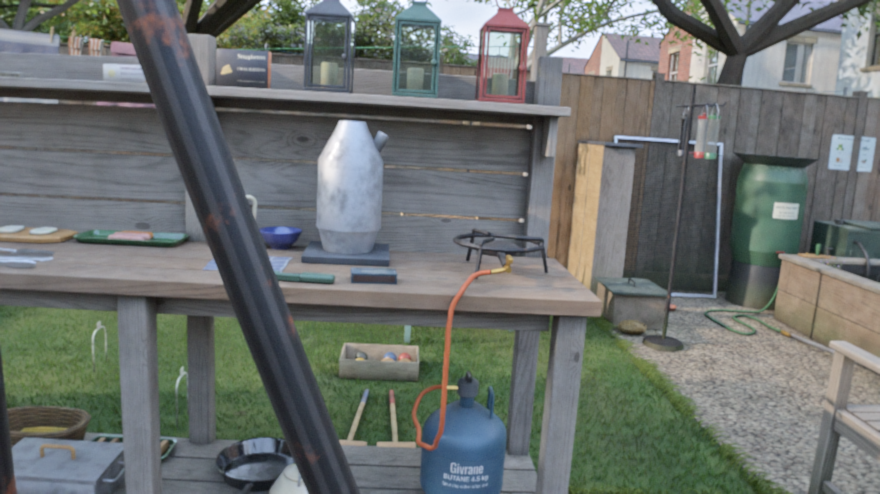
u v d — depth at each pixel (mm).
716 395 3343
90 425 2613
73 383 2996
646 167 5485
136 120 2009
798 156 5602
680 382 3504
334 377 3309
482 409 1835
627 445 2745
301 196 2075
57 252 1725
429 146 2067
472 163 2083
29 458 1758
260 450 2091
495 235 1910
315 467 199
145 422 1587
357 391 3152
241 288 188
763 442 2821
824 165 5627
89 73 1977
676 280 5743
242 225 187
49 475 1684
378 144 1840
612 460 2608
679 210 3981
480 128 2065
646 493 2369
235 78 1873
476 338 4077
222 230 185
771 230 5070
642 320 4464
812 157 5615
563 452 1653
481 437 1760
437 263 1888
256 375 3267
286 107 2025
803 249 5758
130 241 1866
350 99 1841
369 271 1613
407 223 2107
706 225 5670
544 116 1990
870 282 3972
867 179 5668
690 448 2743
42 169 2021
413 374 3306
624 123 5481
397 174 2078
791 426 2999
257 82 1878
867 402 3331
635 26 16587
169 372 3225
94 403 2815
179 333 3789
